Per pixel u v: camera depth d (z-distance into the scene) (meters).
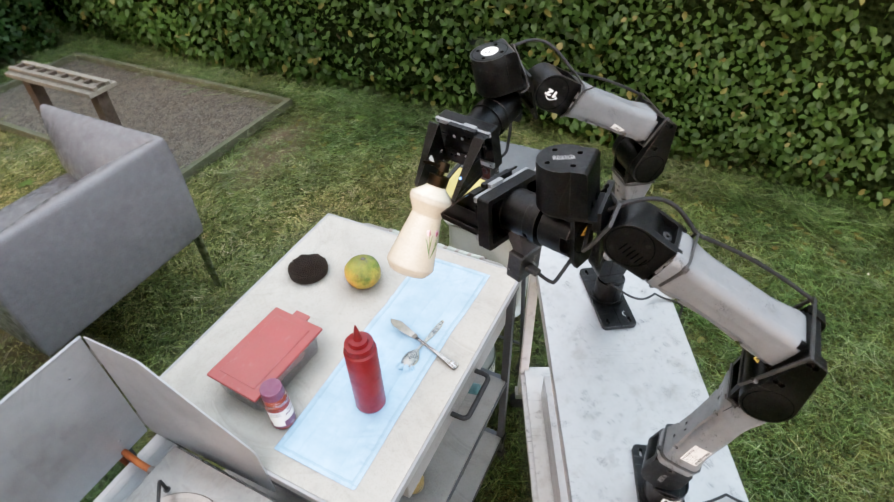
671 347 1.164
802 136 2.521
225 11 3.667
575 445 1.007
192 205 2.100
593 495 0.938
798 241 2.500
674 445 0.796
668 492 0.861
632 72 2.671
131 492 0.999
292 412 0.969
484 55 0.813
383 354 1.093
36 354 2.135
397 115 3.395
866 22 2.181
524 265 0.722
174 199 2.010
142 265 1.967
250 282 2.404
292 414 0.969
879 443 1.763
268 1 3.462
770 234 2.542
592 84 2.841
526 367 1.748
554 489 1.441
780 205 2.650
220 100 3.683
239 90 3.695
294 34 3.575
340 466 0.922
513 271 0.733
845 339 2.057
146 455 1.054
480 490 1.688
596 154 0.600
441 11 2.970
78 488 0.946
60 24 4.642
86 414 0.921
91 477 0.965
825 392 1.913
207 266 2.322
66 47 4.433
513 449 1.796
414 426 0.975
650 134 0.957
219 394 1.035
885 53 2.215
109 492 1.000
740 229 2.574
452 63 3.147
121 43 4.409
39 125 3.518
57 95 3.838
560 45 2.765
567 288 1.301
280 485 0.930
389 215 2.721
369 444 0.951
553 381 1.116
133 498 0.912
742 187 2.790
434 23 3.064
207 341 1.130
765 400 0.634
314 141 3.268
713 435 0.733
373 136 3.268
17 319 1.622
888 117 2.346
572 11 2.613
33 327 1.666
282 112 3.530
